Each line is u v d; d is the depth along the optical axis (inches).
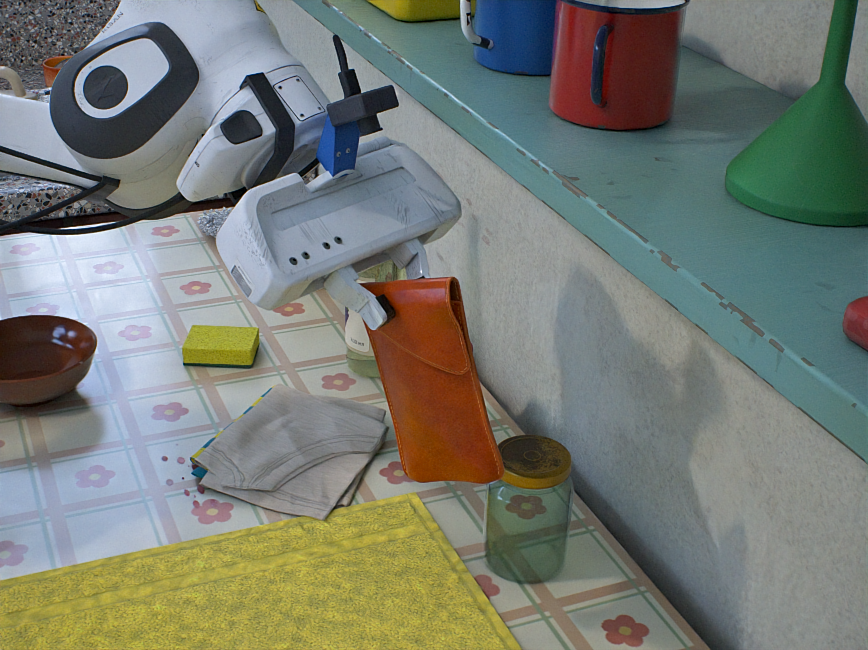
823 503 37.01
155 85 35.13
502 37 35.87
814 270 25.20
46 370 55.70
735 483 41.15
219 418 53.34
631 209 27.68
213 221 69.69
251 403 54.49
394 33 39.81
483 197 56.30
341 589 43.64
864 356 22.11
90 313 61.29
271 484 48.29
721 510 42.17
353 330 55.82
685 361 42.83
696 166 30.18
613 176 29.41
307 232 34.69
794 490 38.23
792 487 38.30
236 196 37.64
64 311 61.38
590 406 49.83
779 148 27.73
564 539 46.79
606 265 46.88
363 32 40.08
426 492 49.13
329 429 51.63
